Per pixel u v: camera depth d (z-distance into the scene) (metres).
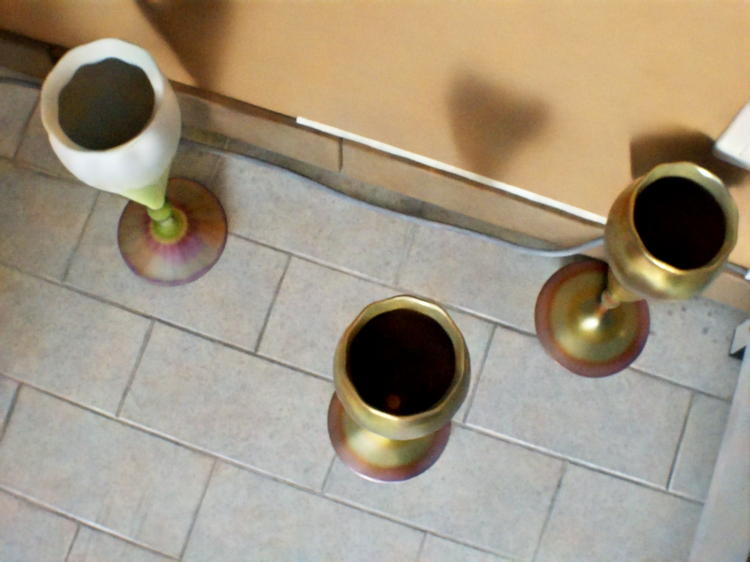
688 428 0.960
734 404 0.910
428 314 0.689
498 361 0.976
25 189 1.016
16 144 1.028
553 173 0.880
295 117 0.957
